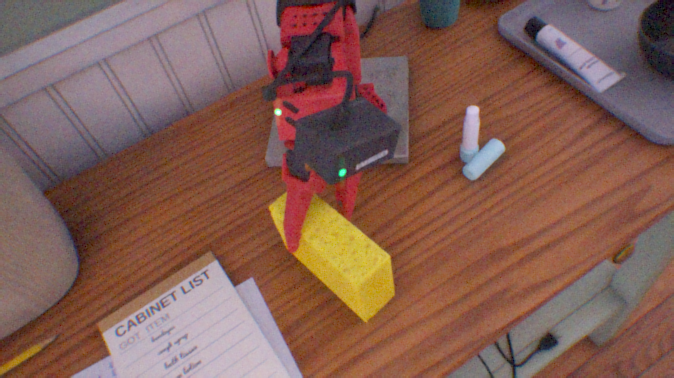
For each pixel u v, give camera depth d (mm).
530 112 641
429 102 672
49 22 573
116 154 691
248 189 630
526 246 542
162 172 663
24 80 587
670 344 1229
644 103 620
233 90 766
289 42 459
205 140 685
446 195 589
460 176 601
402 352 496
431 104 670
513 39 700
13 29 558
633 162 582
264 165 648
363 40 756
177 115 741
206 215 616
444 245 554
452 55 715
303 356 507
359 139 387
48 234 541
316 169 398
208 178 648
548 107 642
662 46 658
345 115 388
